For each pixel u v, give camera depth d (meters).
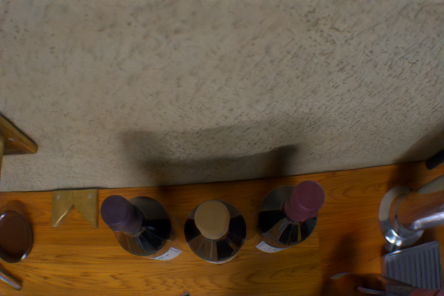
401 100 0.352
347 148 0.501
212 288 0.542
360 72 0.293
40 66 0.244
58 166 0.481
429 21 0.216
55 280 0.543
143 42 0.237
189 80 0.293
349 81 0.309
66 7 0.189
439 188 0.401
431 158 0.580
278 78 0.300
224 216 0.289
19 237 0.566
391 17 0.216
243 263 0.556
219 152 0.472
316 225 0.576
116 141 0.408
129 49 0.243
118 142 0.411
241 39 0.244
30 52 0.225
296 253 0.559
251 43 0.249
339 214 0.581
